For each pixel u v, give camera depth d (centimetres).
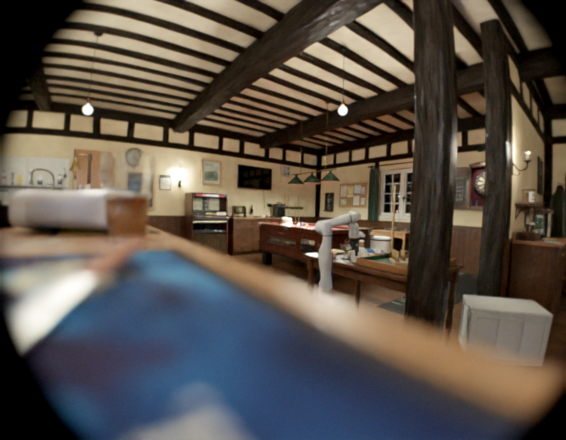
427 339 13.3
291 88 401.4
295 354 11.4
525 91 289.2
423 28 141.0
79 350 10.2
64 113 431.1
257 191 698.2
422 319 146.5
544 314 176.2
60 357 9.4
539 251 235.4
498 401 8.0
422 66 143.4
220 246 587.7
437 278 141.3
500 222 223.9
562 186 347.0
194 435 6.7
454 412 7.7
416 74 146.6
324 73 357.7
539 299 234.0
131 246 24.5
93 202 50.6
